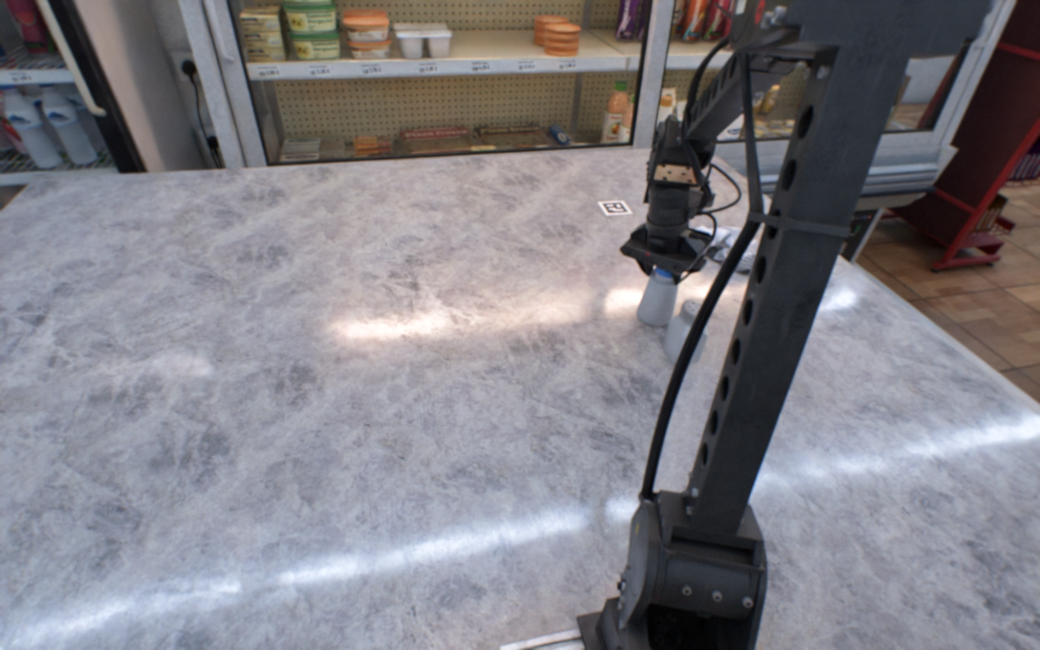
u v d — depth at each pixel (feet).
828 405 2.532
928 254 8.728
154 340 2.689
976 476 2.255
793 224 0.911
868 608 1.822
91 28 4.012
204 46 4.019
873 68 0.809
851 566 1.933
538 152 5.221
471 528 1.986
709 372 2.671
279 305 2.940
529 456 2.243
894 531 2.046
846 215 0.900
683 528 1.219
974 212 7.685
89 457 2.154
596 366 2.672
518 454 2.248
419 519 2.006
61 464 2.125
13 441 2.198
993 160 7.396
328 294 3.033
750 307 1.090
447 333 2.818
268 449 2.218
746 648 1.220
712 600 1.222
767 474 2.221
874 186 6.150
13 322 2.749
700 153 2.235
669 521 1.227
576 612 1.774
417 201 3.924
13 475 2.079
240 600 1.761
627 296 3.132
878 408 2.530
